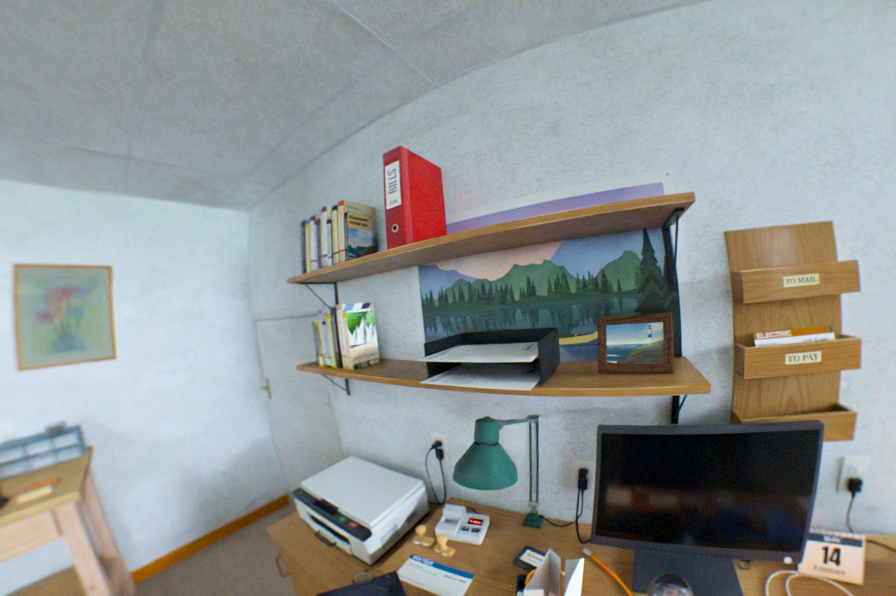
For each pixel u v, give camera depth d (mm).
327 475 993
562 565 586
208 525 1236
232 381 1613
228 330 1634
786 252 481
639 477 524
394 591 443
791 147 451
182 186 1189
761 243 513
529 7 597
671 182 620
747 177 520
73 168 714
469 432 947
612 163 691
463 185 916
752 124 494
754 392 527
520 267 837
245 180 1346
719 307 581
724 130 534
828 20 346
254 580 1021
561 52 721
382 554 731
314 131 1087
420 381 739
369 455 1219
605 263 720
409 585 562
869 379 379
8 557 339
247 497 1517
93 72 425
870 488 356
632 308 691
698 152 576
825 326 432
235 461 1514
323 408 1379
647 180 650
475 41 728
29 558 512
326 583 605
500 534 745
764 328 517
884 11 278
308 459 1534
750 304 534
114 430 937
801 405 462
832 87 374
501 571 597
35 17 256
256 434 1694
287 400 1590
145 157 853
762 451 393
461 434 964
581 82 705
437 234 879
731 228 554
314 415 1434
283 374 1586
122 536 832
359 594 429
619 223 596
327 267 912
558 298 787
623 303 702
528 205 814
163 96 610
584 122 716
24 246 666
